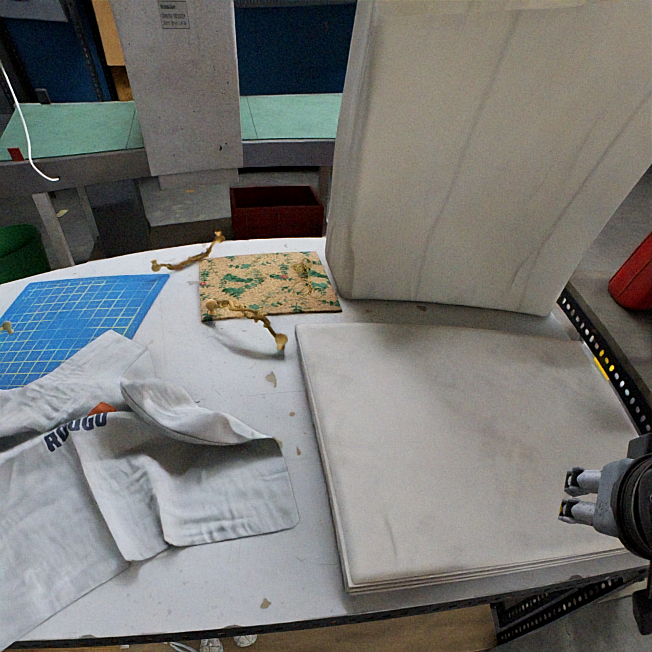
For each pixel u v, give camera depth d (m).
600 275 0.643
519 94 0.343
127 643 0.451
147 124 1.060
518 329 0.608
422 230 0.503
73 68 2.297
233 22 0.915
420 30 0.312
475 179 0.409
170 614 0.424
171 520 0.452
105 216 1.387
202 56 0.952
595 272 0.647
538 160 0.394
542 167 0.402
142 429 0.498
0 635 0.410
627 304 0.588
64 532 0.457
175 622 0.421
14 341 0.594
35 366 0.564
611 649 1.216
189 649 1.029
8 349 0.586
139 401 0.476
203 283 0.629
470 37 0.316
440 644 1.032
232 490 0.476
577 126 0.375
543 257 0.522
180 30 0.916
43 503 0.470
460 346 0.536
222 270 0.645
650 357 0.547
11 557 0.445
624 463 0.213
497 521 0.429
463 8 0.359
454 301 0.612
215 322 0.591
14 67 2.256
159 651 1.030
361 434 0.471
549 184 0.422
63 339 0.586
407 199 0.449
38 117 1.272
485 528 0.426
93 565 0.442
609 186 0.430
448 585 0.435
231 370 0.550
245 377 0.544
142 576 0.440
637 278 0.560
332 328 0.542
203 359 0.559
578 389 0.517
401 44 0.316
